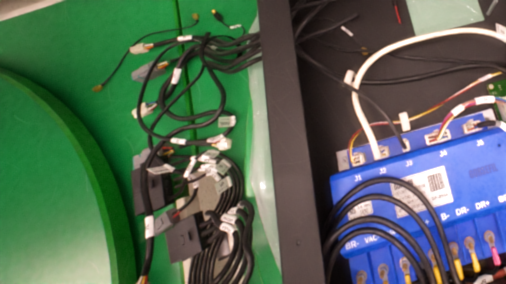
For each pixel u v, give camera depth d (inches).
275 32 12.35
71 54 17.97
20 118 15.11
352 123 14.80
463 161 12.16
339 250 10.26
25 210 13.72
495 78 15.51
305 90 15.37
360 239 11.27
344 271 12.76
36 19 18.77
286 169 10.59
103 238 13.32
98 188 14.11
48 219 13.59
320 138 14.58
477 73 15.61
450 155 12.24
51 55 17.95
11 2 54.37
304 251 9.76
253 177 12.98
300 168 10.60
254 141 14.17
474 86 15.38
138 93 17.14
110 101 17.00
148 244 12.52
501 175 11.98
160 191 14.04
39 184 14.08
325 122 14.83
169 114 15.75
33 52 18.03
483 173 12.00
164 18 18.72
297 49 14.63
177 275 14.20
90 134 15.78
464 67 14.62
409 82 15.47
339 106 15.09
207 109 16.80
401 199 11.70
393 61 15.86
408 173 12.03
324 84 15.47
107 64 17.74
